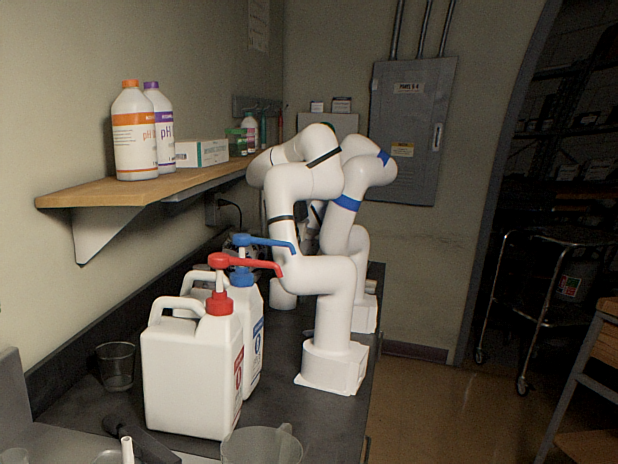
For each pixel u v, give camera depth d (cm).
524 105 398.6
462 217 257.1
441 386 284.6
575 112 387.3
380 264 190.8
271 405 108.0
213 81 168.5
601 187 319.0
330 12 231.6
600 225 402.0
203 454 96.0
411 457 232.5
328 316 104.6
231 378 90.4
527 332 343.2
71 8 92.1
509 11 203.8
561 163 407.6
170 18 130.2
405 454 234.8
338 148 94.3
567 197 303.4
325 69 248.2
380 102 237.0
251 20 194.2
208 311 88.2
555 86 384.5
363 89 245.4
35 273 104.4
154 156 104.4
